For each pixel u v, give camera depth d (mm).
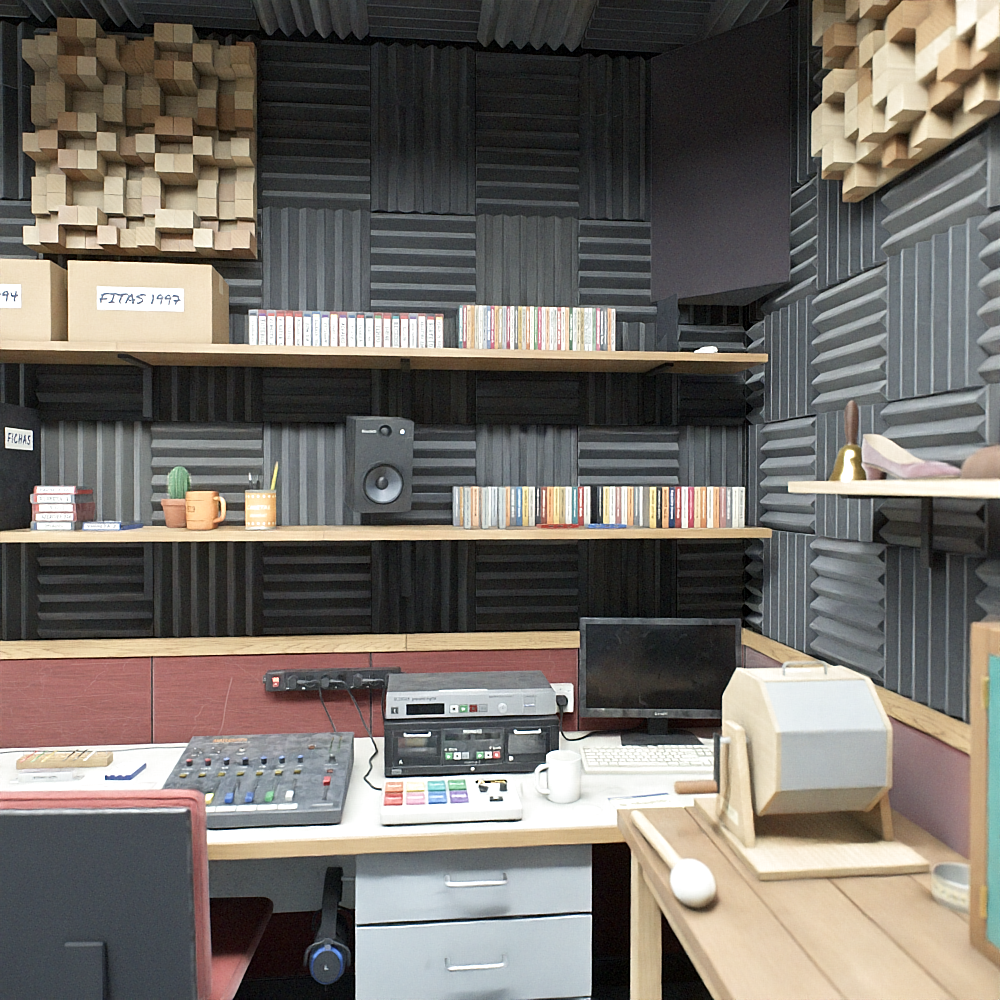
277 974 2309
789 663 1503
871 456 1499
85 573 2245
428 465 2336
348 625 2318
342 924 1845
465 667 2352
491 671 2359
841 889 1329
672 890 1324
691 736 2283
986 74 1328
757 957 1137
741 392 2450
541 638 2368
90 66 2123
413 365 2238
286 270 2292
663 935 2422
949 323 1506
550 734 2033
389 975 1700
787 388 2188
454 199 2342
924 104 1470
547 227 2375
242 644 2282
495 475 2371
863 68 1681
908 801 1630
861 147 1688
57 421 2250
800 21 2086
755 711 1474
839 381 1909
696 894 1243
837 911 1260
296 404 2317
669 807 1664
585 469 2384
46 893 1518
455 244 2344
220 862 2228
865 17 1604
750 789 1496
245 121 2211
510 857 1723
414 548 2333
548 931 1733
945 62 1348
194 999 1550
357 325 2133
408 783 1851
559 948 1736
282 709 2301
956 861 1427
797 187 2138
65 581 2252
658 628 2262
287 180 2284
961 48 1323
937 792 1540
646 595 2421
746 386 2425
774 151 2150
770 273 2160
